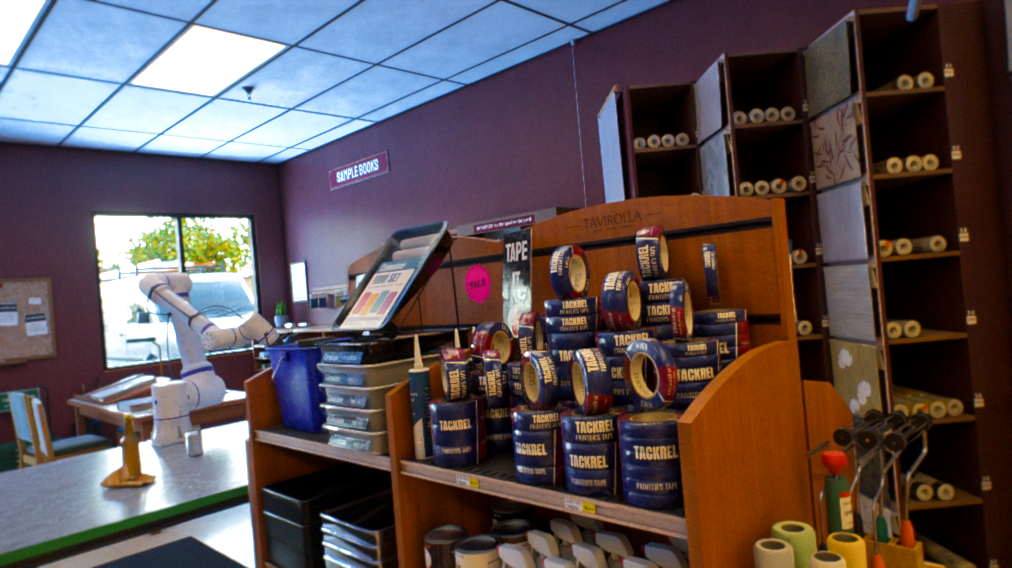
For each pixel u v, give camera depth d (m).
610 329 1.325
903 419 1.458
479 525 1.748
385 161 5.872
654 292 1.385
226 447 3.001
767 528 1.186
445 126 5.297
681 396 1.198
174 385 3.219
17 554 1.854
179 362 6.435
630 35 4.045
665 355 1.111
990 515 2.387
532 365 1.322
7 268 5.510
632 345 1.177
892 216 2.782
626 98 3.099
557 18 3.953
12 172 5.579
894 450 1.278
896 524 2.395
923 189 2.567
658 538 1.558
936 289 2.541
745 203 1.367
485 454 1.504
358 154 6.187
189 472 2.585
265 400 2.167
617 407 1.269
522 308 1.724
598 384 1.187
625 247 1.580
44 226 5.717
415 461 1.552
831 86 2.537
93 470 2.763
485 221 4.640
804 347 2.920
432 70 4.682
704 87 2.948
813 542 1.111
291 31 3.814
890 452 2.405
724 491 1.078
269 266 7.175
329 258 6.648
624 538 1.403
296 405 2.042
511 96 4.772
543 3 3.725
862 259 2.433
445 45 4.230
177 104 4.954
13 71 4.050
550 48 4.444
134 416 4.066
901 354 2.801
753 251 1.360
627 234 1.573
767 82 3.070
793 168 2.880
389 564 1.691
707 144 2.972
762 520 1.173
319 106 5.307
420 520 1.609
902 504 2.381
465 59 4.515
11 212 5.555
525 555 1.367
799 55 2.756
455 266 2.016
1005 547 2.389
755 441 1.174
